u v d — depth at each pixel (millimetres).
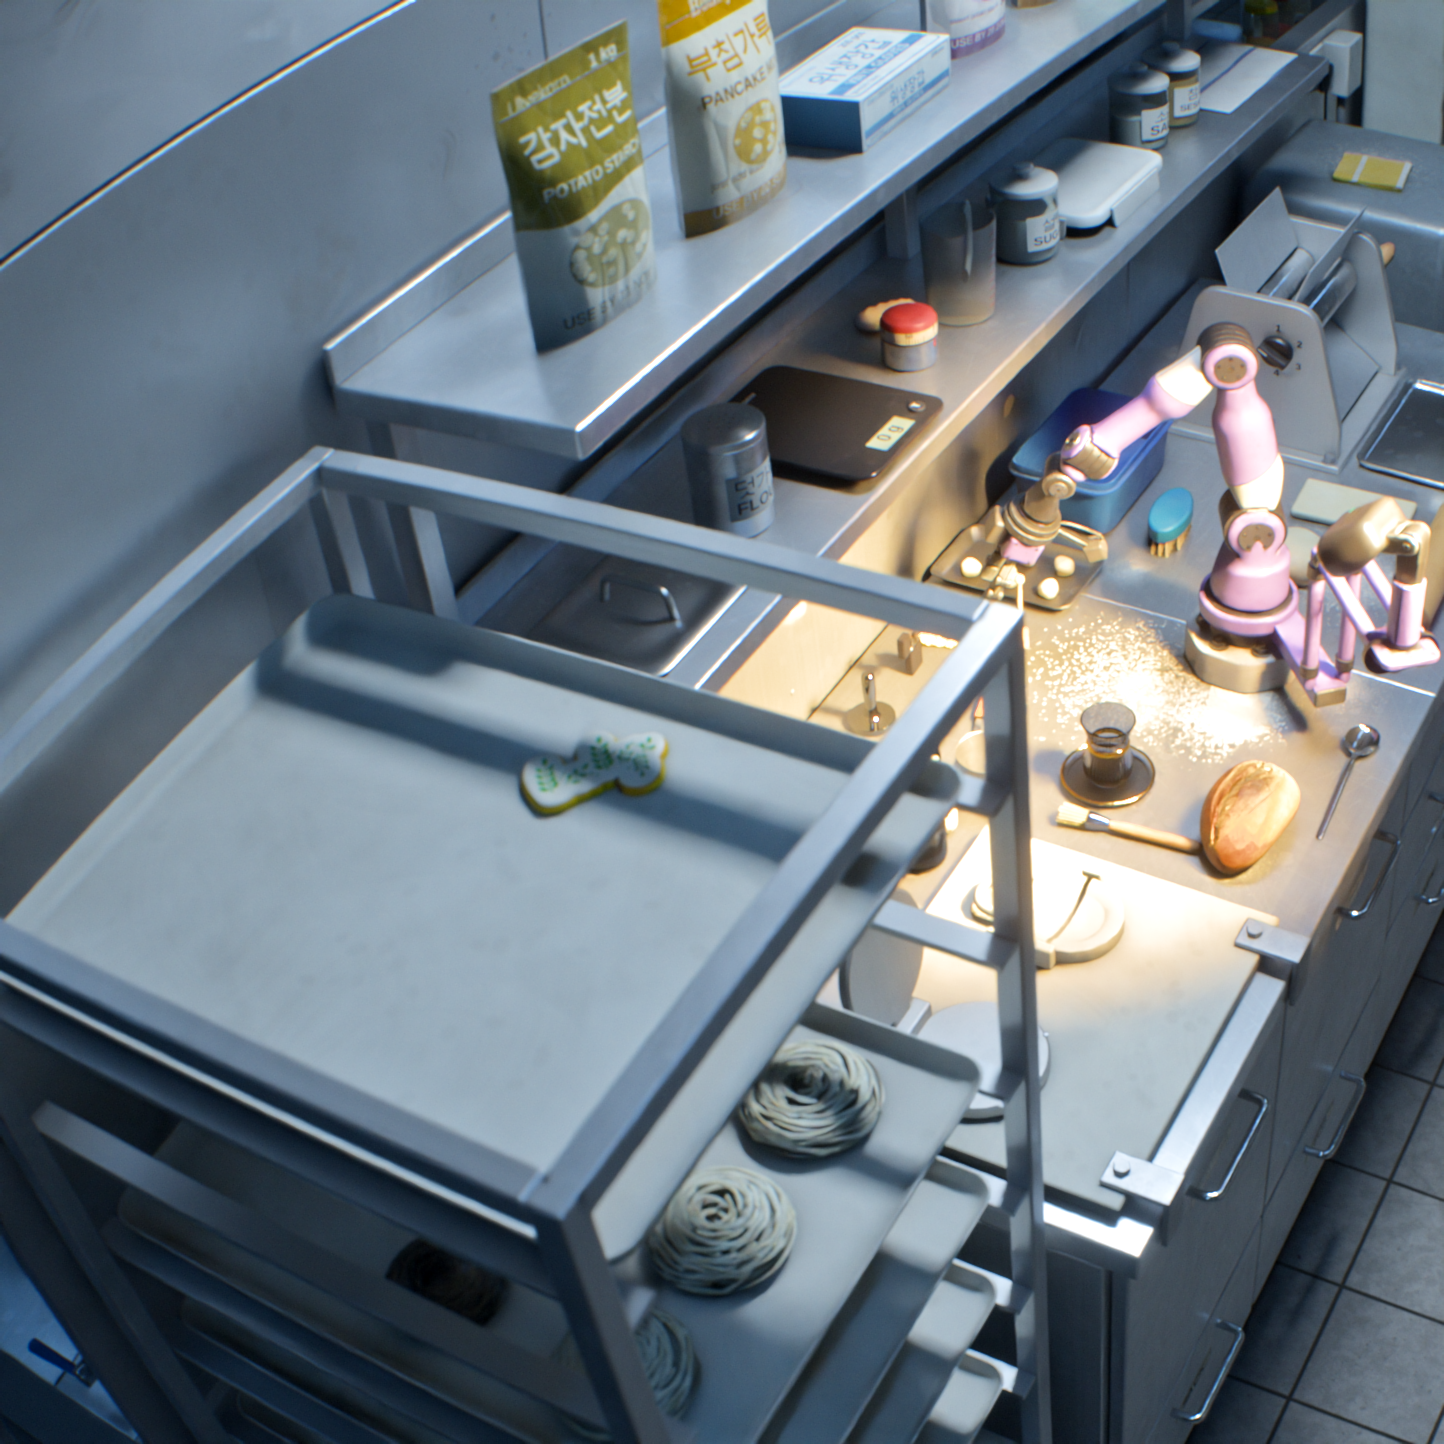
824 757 1411
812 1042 1620
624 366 1491
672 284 1579
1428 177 3098
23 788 1360
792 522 1896
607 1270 1063
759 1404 1439
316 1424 1611
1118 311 2872
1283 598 2357
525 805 1394
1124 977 2099
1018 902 1479
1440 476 2713
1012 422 2669
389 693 1485
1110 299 2827
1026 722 1368
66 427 1259
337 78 1353
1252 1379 2789
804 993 1271
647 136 1752
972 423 2555
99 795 1445
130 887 1361
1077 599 2542
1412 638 1939
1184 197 2377
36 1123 1427
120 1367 1682
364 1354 1446
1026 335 2119
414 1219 1172
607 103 1435
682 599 1818
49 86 1061
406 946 1310
